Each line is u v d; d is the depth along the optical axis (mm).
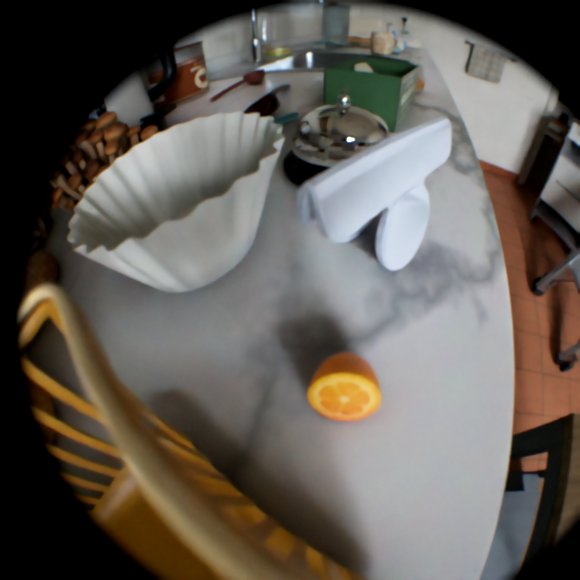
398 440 102
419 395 111
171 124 278
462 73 1250
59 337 118
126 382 109
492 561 487
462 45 1047
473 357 119
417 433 103
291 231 155
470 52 1074
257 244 150
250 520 81
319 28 932
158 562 65
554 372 1043
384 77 180
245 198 100
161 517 77
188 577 64
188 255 103
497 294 136
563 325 1171
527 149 1556
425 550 78
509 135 1530
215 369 115
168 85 245
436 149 114
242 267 142
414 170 108
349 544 81
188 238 90
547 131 2651
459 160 209
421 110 279
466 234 158
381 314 129
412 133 96
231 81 398
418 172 111
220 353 118
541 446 237
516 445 291
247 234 126
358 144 150
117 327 123
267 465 96
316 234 154
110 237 119
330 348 121
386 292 135
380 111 213
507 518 557
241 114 130
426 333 125
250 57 509
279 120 227
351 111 148
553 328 1161
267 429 103
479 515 83
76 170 122
